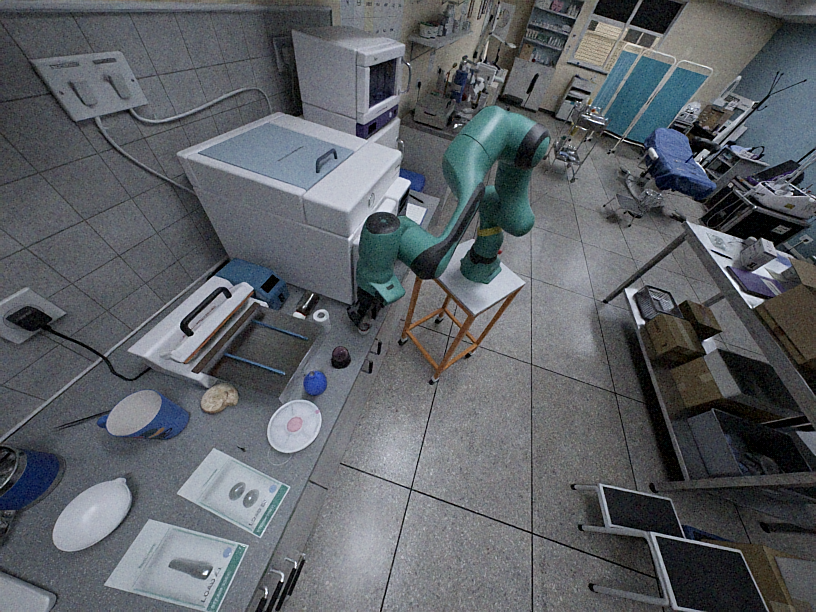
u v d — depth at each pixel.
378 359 1.407
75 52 0.459
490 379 1.820
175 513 0.514
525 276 2.593
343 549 1.164
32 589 0.420
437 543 1.236
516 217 0.904
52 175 0.481
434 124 2.170
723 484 1.256
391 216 0.537
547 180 4.210
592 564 1.296
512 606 1.153
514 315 2.239
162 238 0.700
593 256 3.057
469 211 0.577
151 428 0.512
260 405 0.658
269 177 0.622
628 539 1.389
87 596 0.436
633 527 1.226
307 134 0.793
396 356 1.794
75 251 0.544
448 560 1.206
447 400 1.671
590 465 1.588
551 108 7.002
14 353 0.509
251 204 0.659
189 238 0.772
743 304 1.394
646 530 1.228
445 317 2.085
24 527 0.468
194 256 0.807
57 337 0.562
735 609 0.936
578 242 3.191
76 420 0.567
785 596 1.008
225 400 0.631
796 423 1.678
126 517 0.499
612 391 1.947
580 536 1.358
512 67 6.286
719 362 1.588
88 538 0.466
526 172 0.787
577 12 5.592
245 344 0.675
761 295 1.445
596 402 1.864
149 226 0.661
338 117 0.903
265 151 0.686
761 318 1.318
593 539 1.360
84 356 0.620
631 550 1.361
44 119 0.451
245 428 0.622
